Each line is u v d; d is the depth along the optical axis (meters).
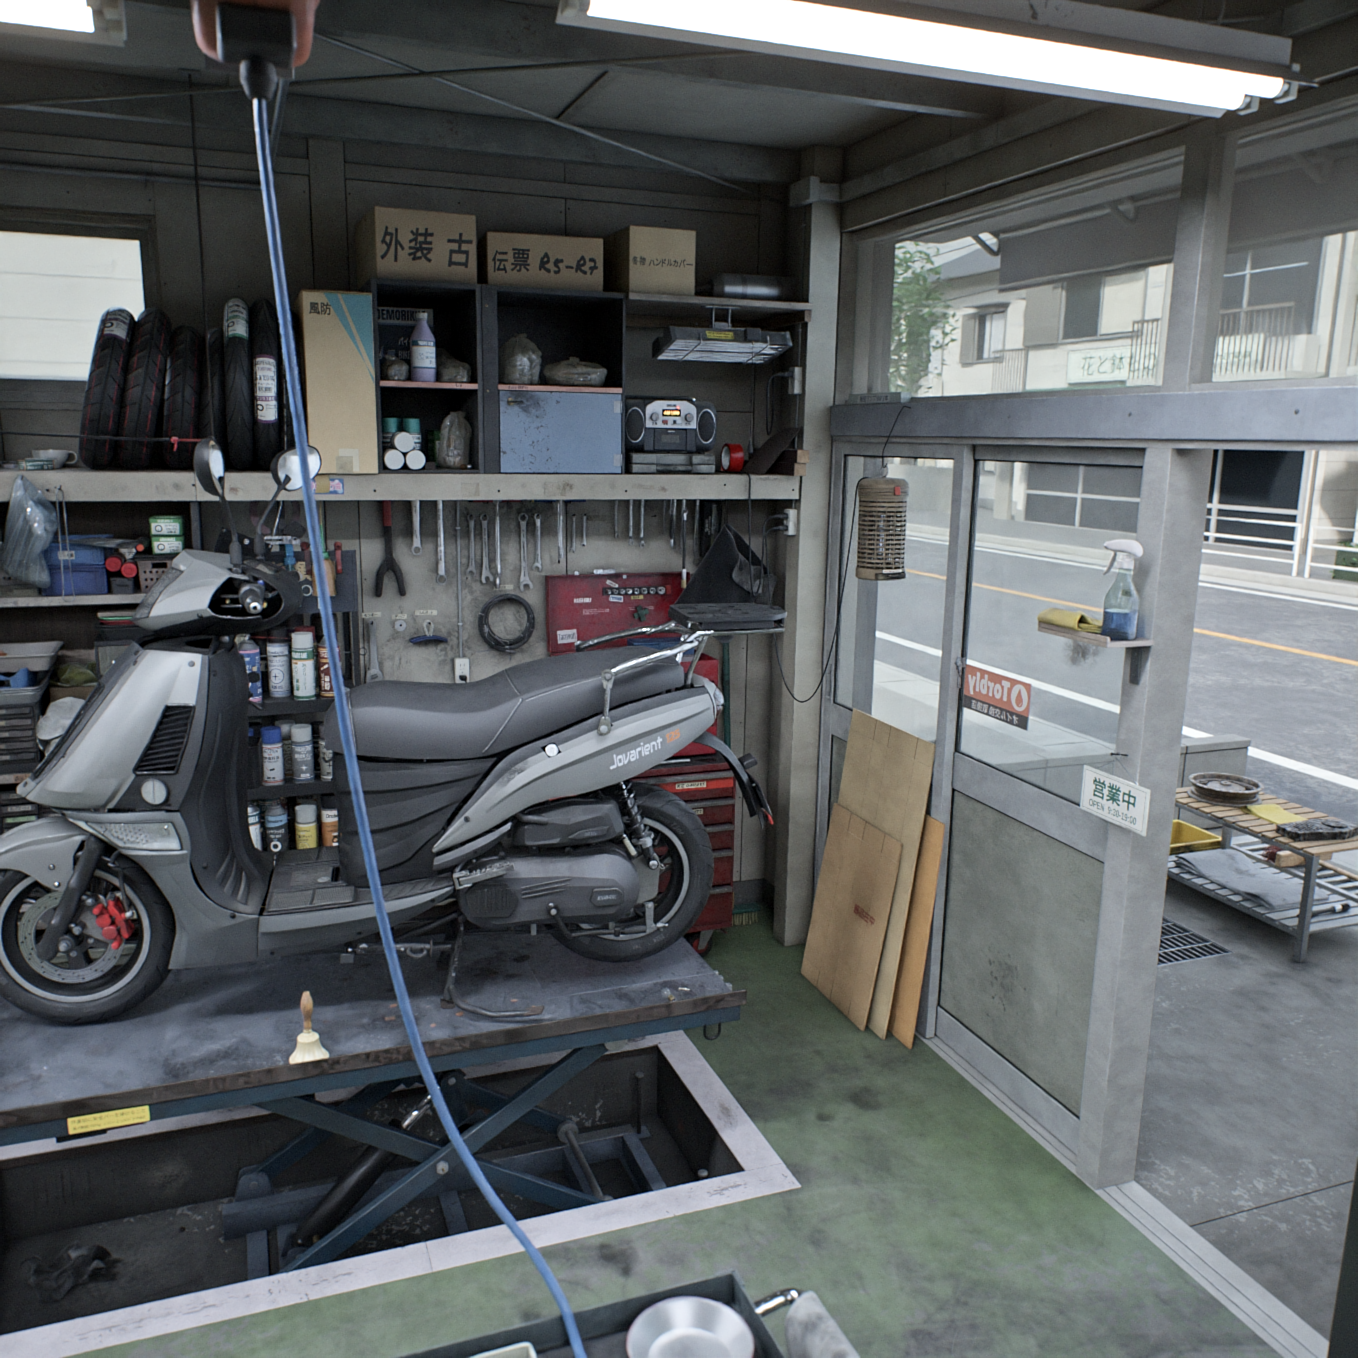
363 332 3.345
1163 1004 3.924
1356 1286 2.031
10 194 3.367
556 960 3.119
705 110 3.382
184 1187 3.184
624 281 3.669
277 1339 2.416
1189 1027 3.772
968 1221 2.817
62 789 2.497
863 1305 2.538
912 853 3.572
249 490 3.343
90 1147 3.070
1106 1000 2.860
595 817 2.769
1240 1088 3.419
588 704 2.741
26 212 3.414
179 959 2.629
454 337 3.815
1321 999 3.978
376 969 3.049
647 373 4.134
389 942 1.443
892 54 1.796
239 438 3.302
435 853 2.735
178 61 3.013
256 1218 3.082
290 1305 2.510
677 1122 3.491
